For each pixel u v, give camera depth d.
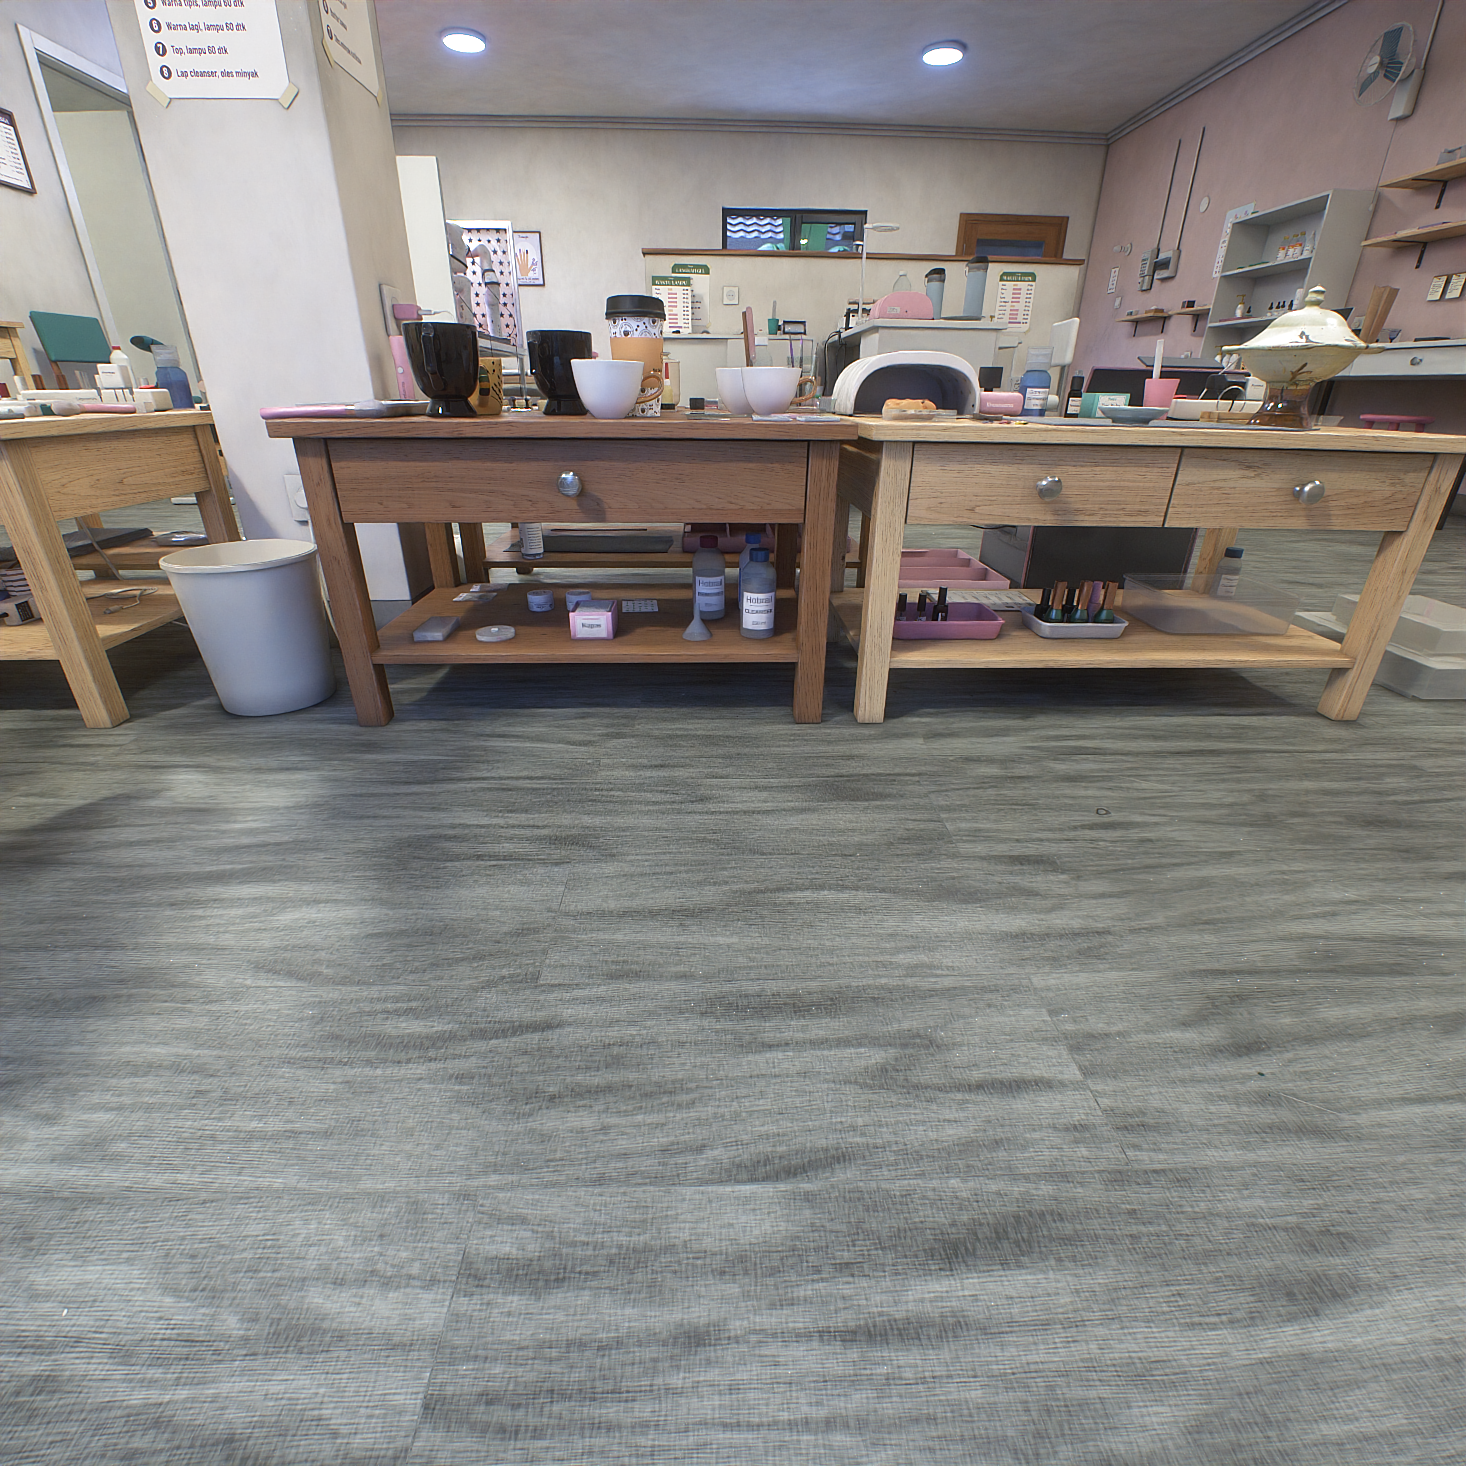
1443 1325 0.407
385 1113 0.529
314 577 1.167
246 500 1.344
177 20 1.038
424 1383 0.382
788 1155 0.504
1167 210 5.790
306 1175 0.485
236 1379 0.381
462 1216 0.463
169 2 1.028
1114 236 6.561
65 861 0.803
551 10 4.540
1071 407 1.304
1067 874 0.805
